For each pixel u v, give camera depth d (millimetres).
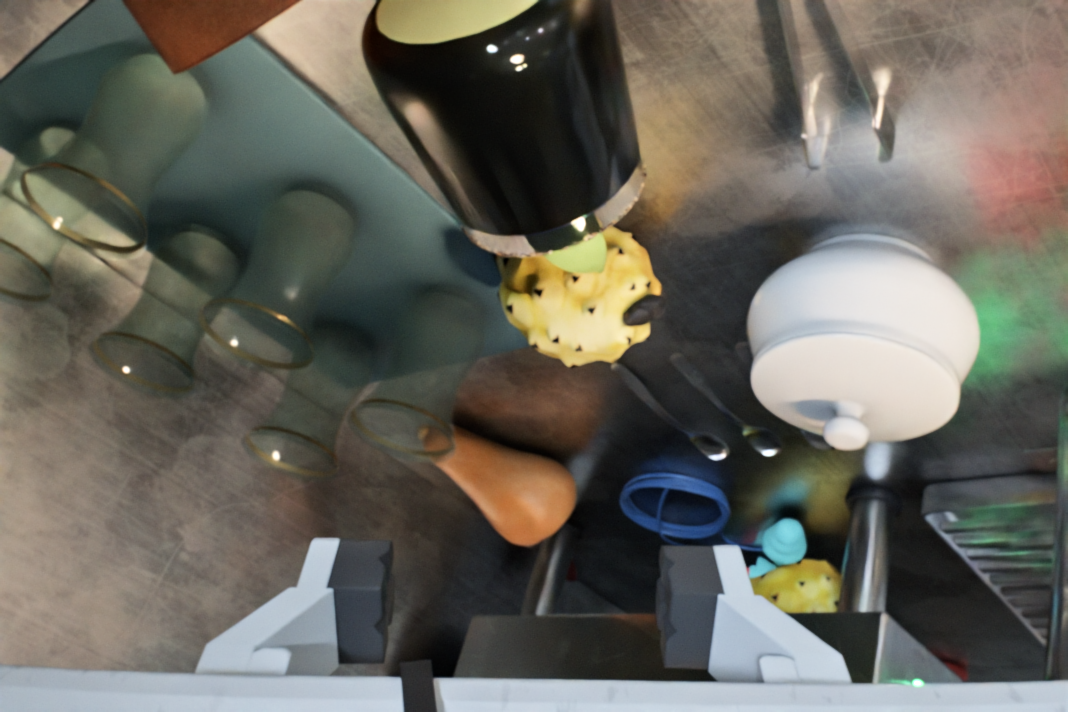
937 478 659
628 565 921
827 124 438
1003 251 474
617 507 823
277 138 533
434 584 856
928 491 661
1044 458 604
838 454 666
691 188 492
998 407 578
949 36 386
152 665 674
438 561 863
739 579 193
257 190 576
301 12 460
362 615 190
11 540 622
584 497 823
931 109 417
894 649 609
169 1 358
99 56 513
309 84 499
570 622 760
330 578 189
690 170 482
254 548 742
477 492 747
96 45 507
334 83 494
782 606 749
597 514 844
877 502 684
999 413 582
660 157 480
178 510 705
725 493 753
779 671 169
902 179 453
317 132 521
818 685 157
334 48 474
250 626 175
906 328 447
